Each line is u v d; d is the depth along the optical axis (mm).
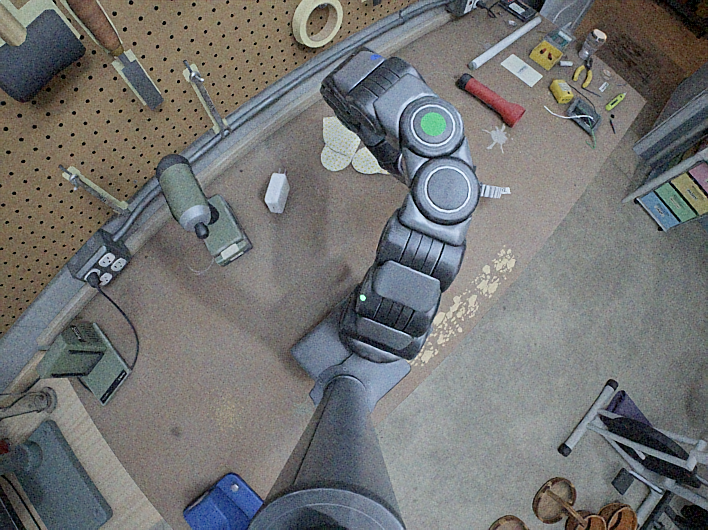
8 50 212
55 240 469
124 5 297
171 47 391
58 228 458
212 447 593
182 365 630
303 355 456
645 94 1929
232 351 638
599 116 769
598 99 801
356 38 697
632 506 1298
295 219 701
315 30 564
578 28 2081
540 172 734
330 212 704
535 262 1613
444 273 274
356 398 278
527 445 1403
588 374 1477
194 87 480
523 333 1531
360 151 733
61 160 383
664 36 2139
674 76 2004
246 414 610
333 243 689
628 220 1678
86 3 245
